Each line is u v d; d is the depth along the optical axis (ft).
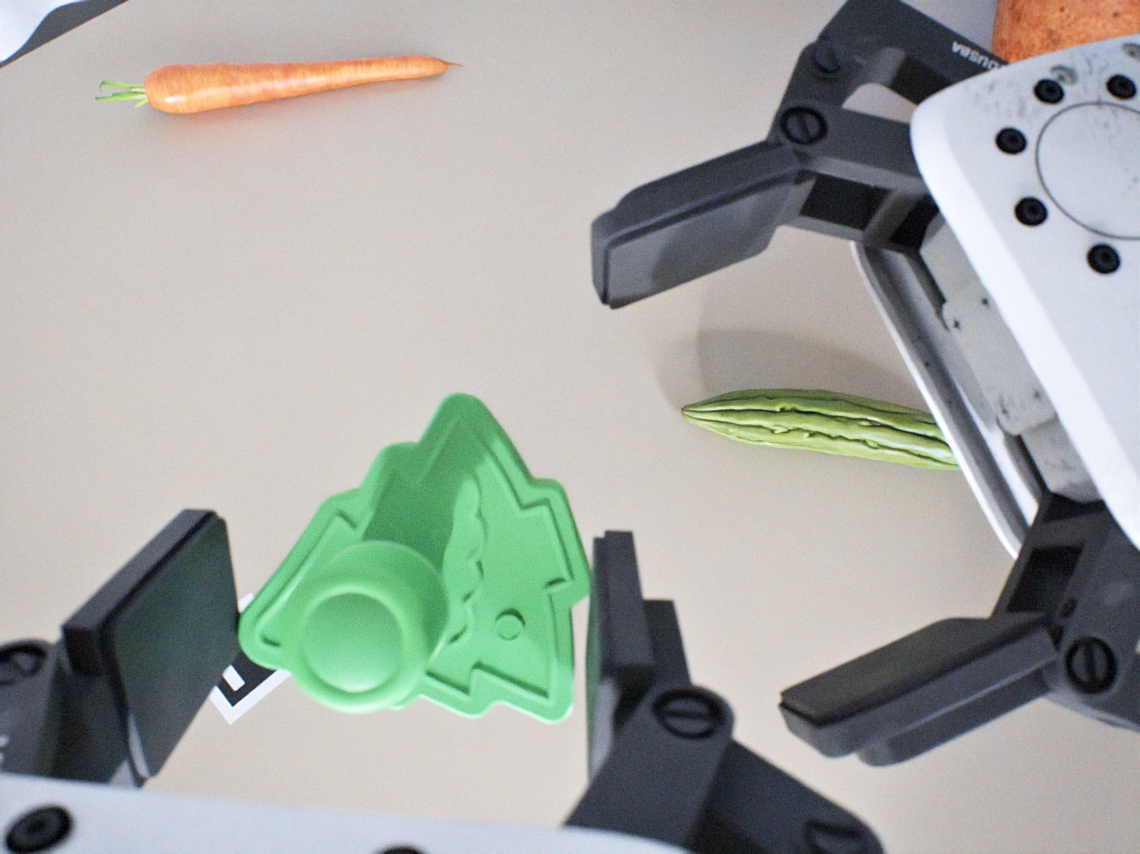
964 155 0.407
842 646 1.309
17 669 0.301
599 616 0.350
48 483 1.166
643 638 0.328
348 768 1.111
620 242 0.427
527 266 1.452
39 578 1.117
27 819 0.195
